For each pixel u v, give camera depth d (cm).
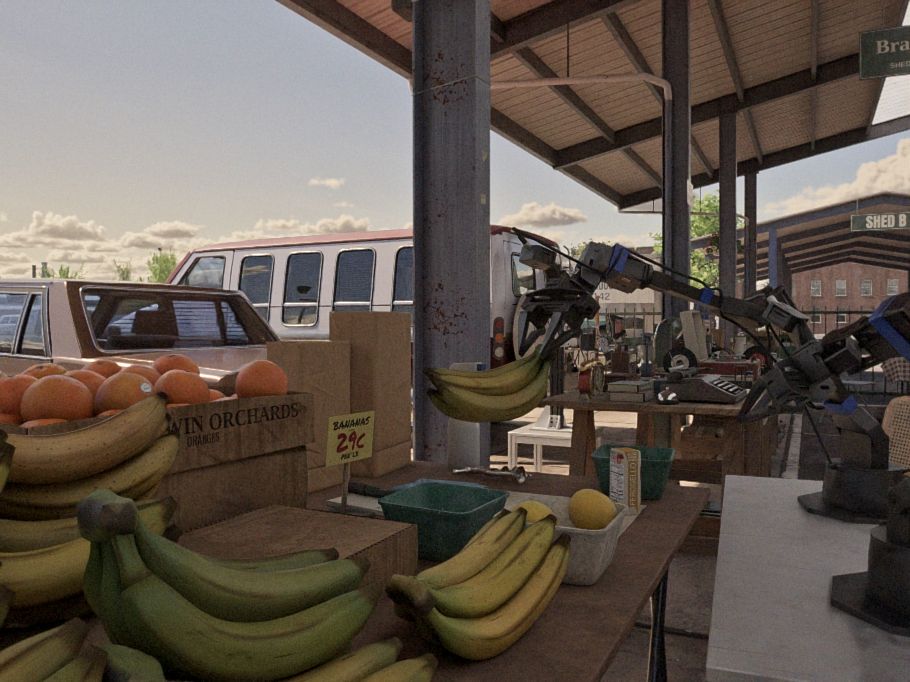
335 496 130.6
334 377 138.7
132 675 37.4
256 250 692.5
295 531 84.7
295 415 104.7
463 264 276.6
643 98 1141.0
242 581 50.0
